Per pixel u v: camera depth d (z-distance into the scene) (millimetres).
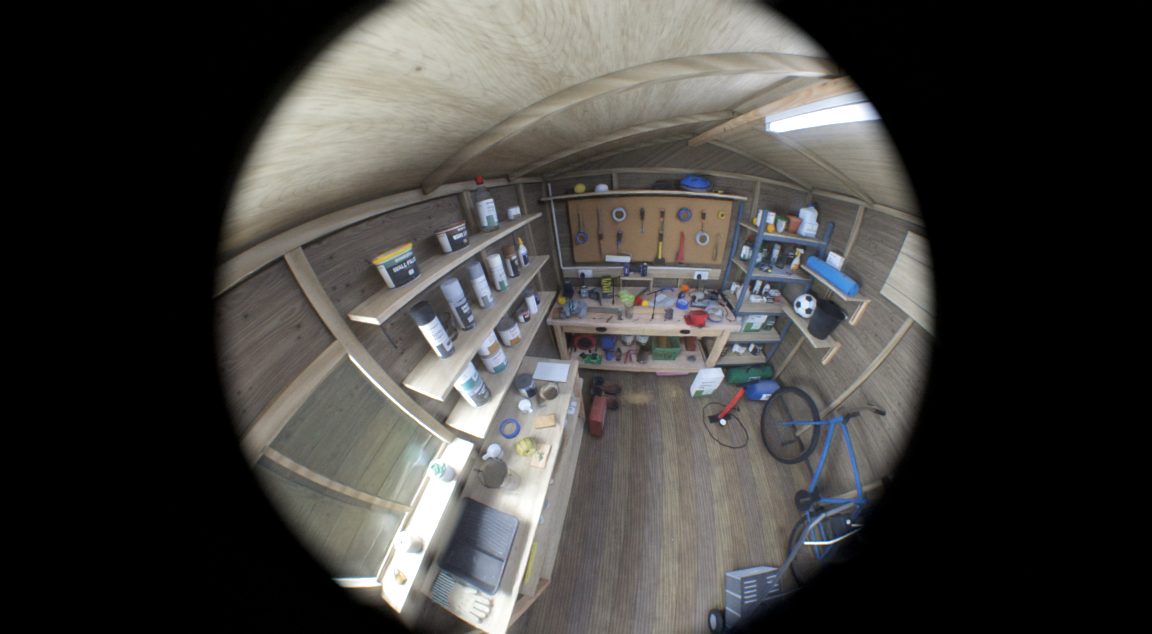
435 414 663
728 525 790
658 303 1751
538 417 976
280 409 155
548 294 1413
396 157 296
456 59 137
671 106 543
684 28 135
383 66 87
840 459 590
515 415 1022
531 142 643
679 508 1012
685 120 685
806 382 1182
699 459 1289
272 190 97
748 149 988
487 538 484
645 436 1575
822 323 907
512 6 83
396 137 233
